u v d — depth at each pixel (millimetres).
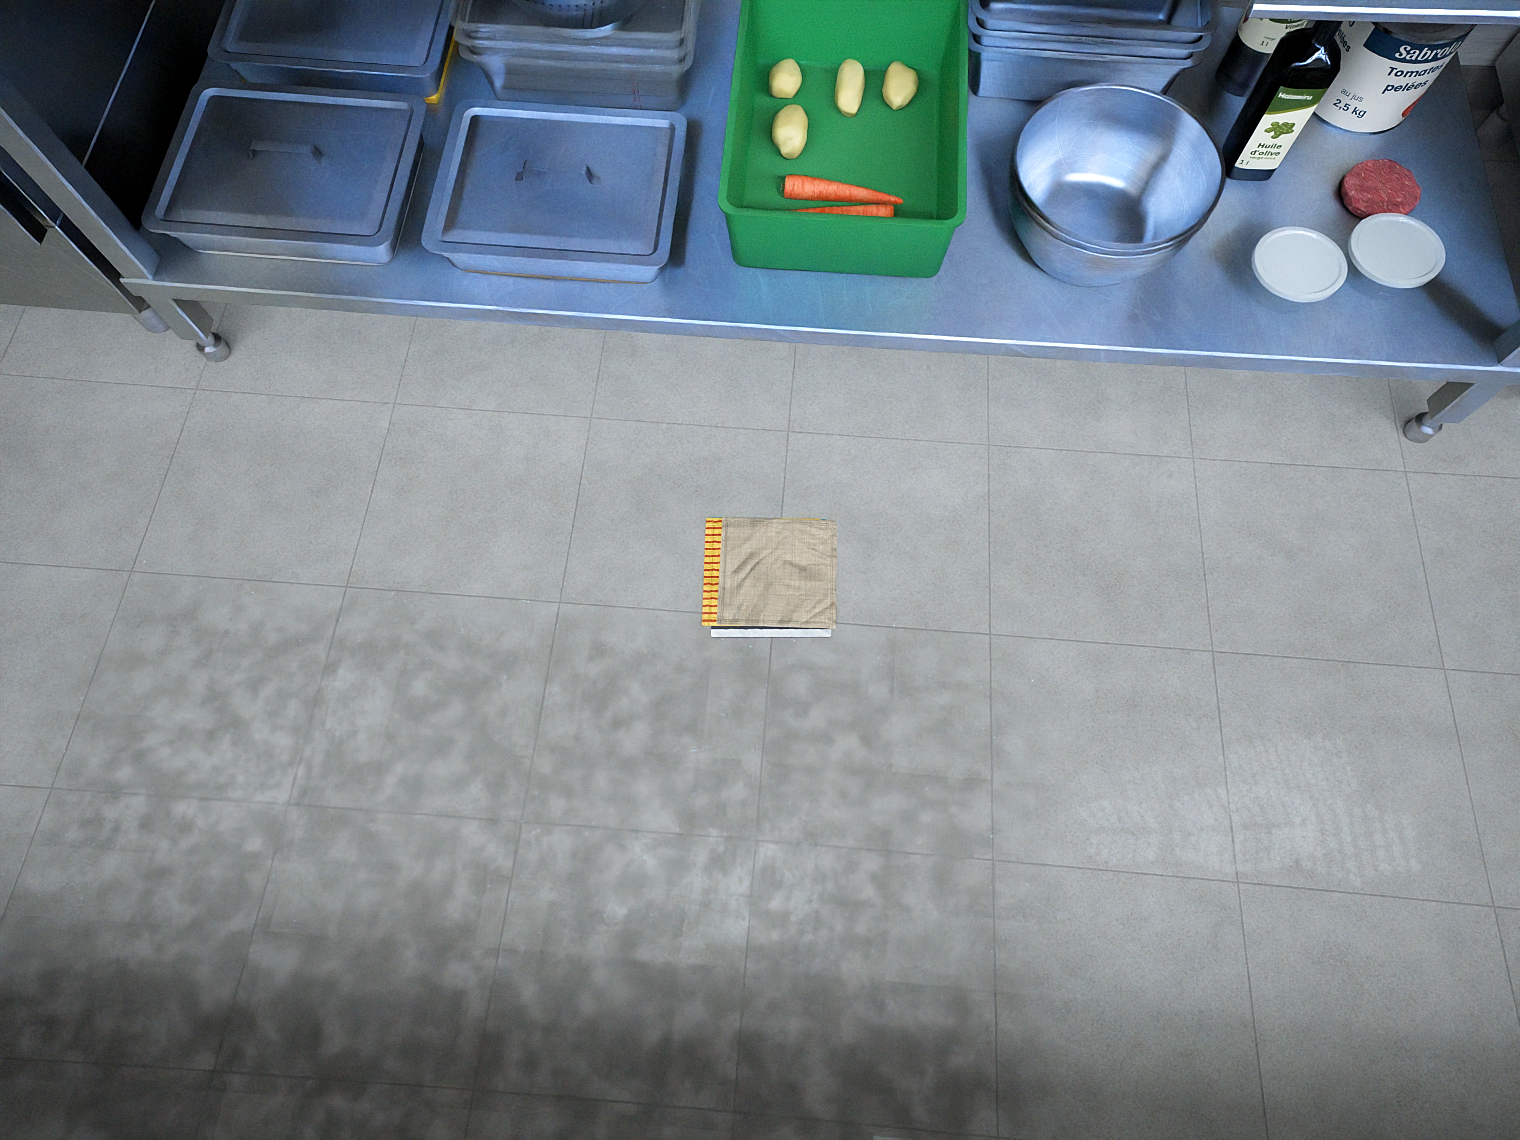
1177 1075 1162
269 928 1224
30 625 1377
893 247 1297
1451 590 1395
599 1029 1180
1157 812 1277
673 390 1524
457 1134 1139
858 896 1237
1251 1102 1152
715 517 1438
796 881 1243
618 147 1361
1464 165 1430
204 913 1231
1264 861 1254
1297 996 1194
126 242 1303
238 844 1263
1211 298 1344
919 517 1439
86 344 1554
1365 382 1526
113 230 1279
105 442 1487
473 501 1450
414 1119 1145
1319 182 1420
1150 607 1385
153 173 1463
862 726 1320
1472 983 1201
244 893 1240
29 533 1430
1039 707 1330
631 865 1251
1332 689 1340
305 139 1364
